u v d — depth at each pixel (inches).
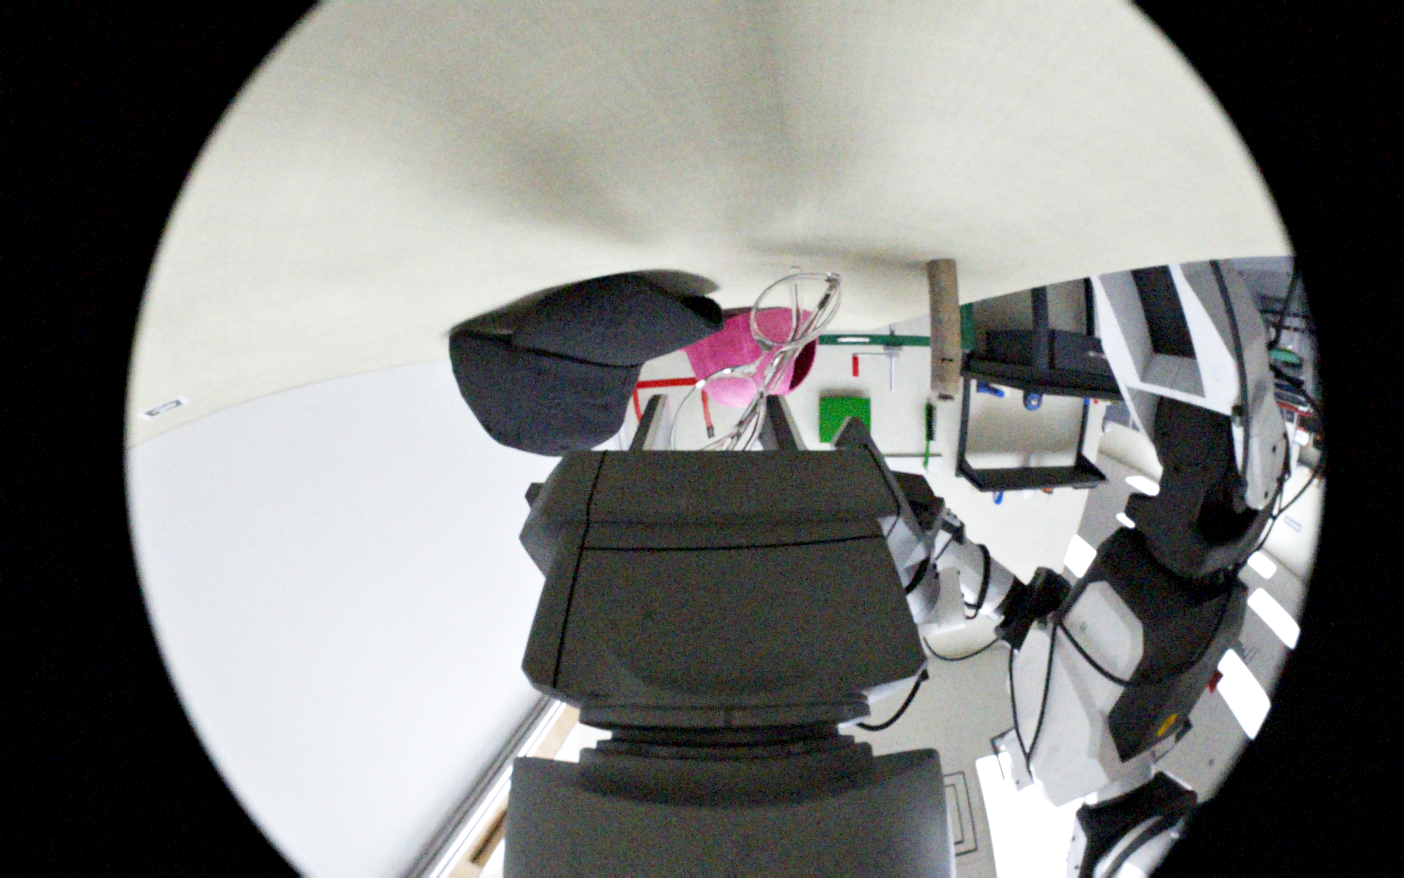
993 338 41.46
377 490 12.03
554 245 4.55
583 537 2.81
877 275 8.15
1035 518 52.55
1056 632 9.12
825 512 3.01
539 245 4.38
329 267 1.97
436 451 16.38
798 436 4.71
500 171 2.12
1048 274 4.94
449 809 8.82
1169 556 4.31
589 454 3.56
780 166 2.92
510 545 22.51
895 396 53.91
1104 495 117.20
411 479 14.44
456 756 12.03
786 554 2.75
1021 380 32.29
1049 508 51.16
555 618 2.19
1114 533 7.79
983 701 49.05
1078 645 7.02
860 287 10.03
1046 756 5.69
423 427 15.36
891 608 2.30
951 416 52.38
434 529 15.85
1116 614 5.74
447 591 16.08
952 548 18.18
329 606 7.70
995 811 22.83
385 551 12.09
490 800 11.66
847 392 55.62
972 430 52.01
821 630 2.20
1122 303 5.08
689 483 3.25
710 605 2.38
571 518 2.95
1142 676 3.36
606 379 9.69
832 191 3.48
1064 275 4.62
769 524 3.00
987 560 16.93
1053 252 3.67
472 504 19.19
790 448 4.44
